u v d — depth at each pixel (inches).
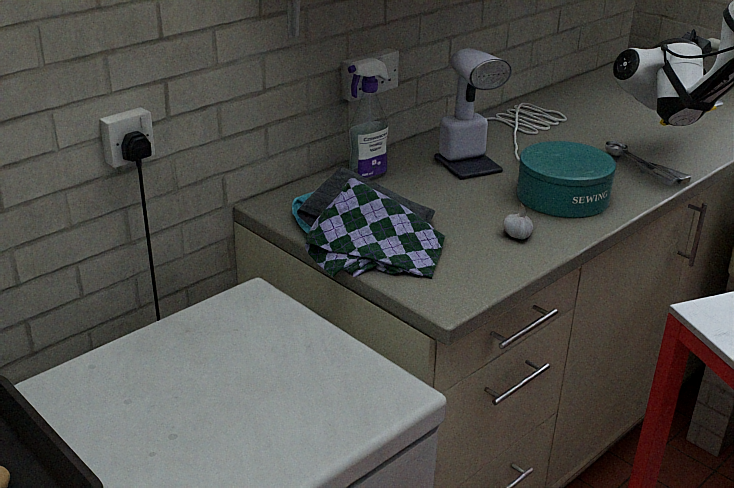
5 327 61.22
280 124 72.11
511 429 72.61
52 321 63.79
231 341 58.75
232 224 72.57
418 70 81.48
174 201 67.50
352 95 71.95
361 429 51.43
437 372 60.93
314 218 67.06
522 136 84.84
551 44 95.01
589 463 95.36
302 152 75.06
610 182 70.57
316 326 60.39
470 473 70.41
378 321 62.25
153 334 59.30
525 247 66.24
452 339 57.61
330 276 64.76
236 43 65.95
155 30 60.72
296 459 49.20
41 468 48.04
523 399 72.04
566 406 78.76
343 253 63.45
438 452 65.38
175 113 64.51
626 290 78.37
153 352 57.56
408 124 83.39
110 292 66.49
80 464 45.27
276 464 48.84
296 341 58.86
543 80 96.54
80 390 54.08
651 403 66.01
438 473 66.63
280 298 63.34
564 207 69.99
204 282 72.82
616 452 97.67
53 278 62.50
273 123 71.54
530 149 73.60
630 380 87.52
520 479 73.64
